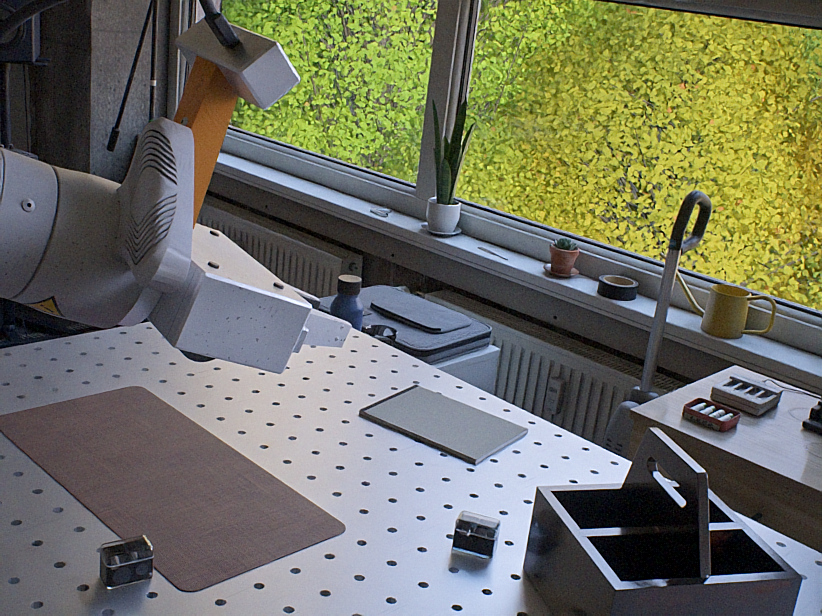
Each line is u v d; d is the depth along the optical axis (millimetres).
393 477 1372
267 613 1066
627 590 989
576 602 1063
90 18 3712
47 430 1386
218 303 509
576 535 1072
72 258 491
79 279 497
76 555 1125
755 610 1043
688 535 1046
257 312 523
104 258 499
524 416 1608
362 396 1610
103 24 3748
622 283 2675
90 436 1383
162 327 517
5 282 486
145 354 1671
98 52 3768
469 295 3026
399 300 2649
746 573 1117
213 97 523
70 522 1185
